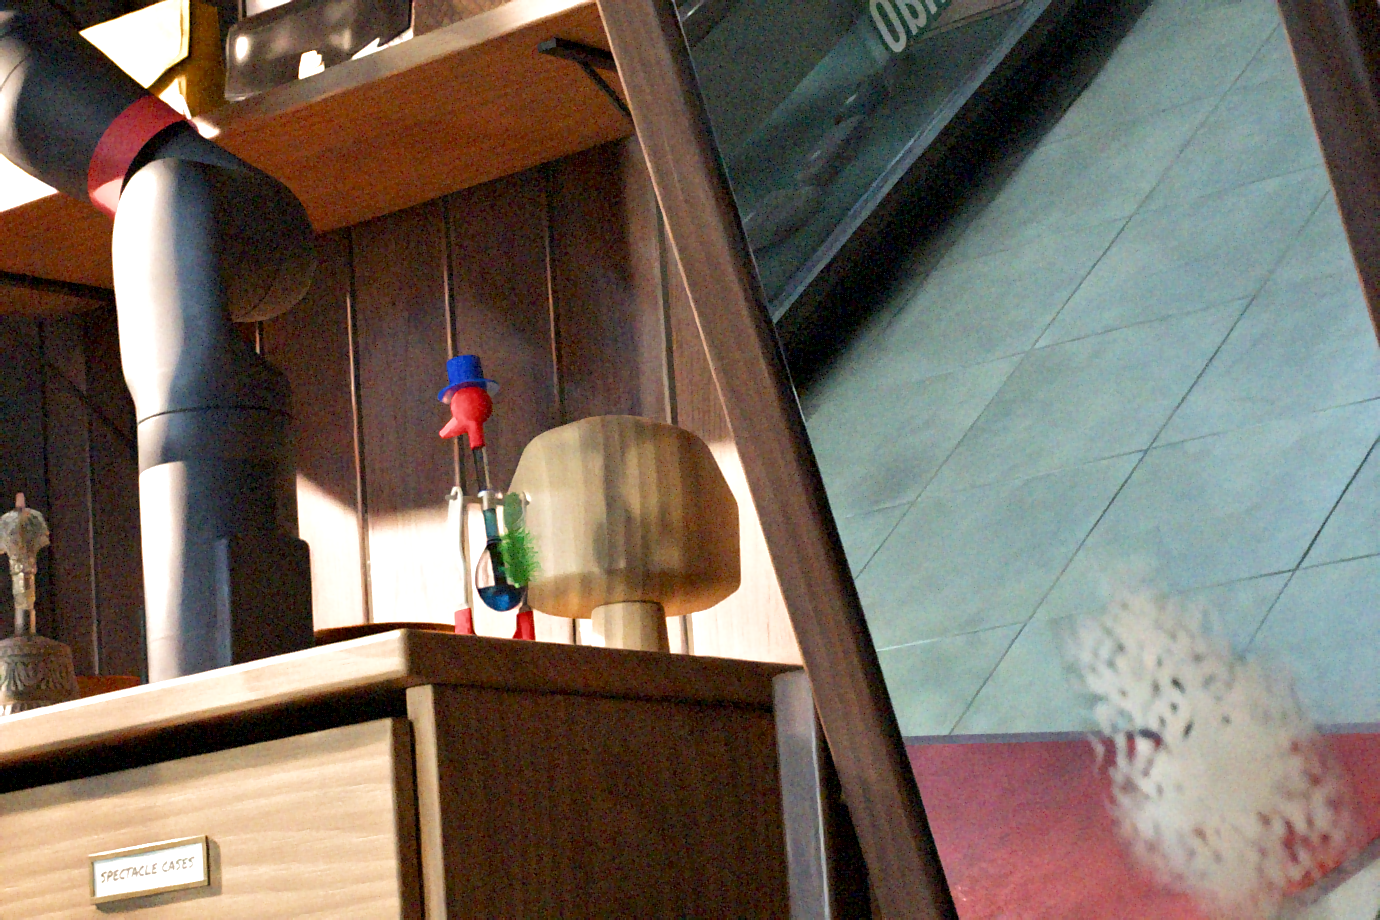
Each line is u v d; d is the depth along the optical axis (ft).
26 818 7.144
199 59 8.783
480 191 8.608
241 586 7.170
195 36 8.801
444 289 8.655
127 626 9.286
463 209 8.640
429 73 7.744
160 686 6.867
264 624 7.189
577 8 7.401
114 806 6.977
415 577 8.622
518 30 7.509
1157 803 6.156
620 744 6.867
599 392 8.294
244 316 7.482
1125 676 6.133
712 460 7.579
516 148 8.328
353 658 6.531
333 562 8.810
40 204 8.501
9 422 9.655
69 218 8.633
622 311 8.272
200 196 7.302
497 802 6.604
